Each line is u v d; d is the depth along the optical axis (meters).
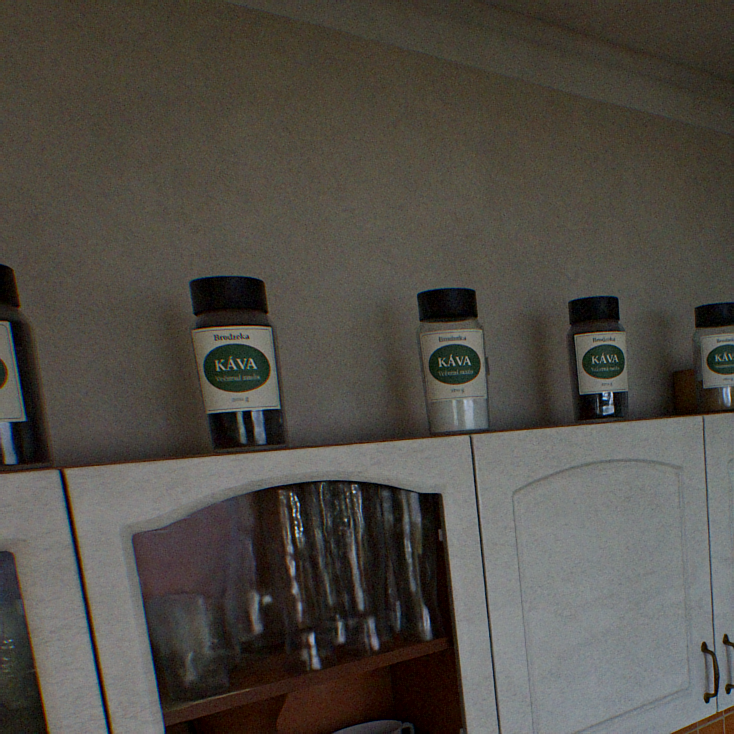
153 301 1.142
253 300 0.991
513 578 1.203
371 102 1.326
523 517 1.206
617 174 1.682
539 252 1.569
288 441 1.281
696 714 1.503
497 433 1.165
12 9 1.013
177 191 1.150
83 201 1.078
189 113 1.152
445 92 1.411
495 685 1.202
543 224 1.570
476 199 1.468
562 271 1.609
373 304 1.356
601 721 1.346
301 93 1.252
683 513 1.440
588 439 1.277
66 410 1.084
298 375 1.283
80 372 1.091
